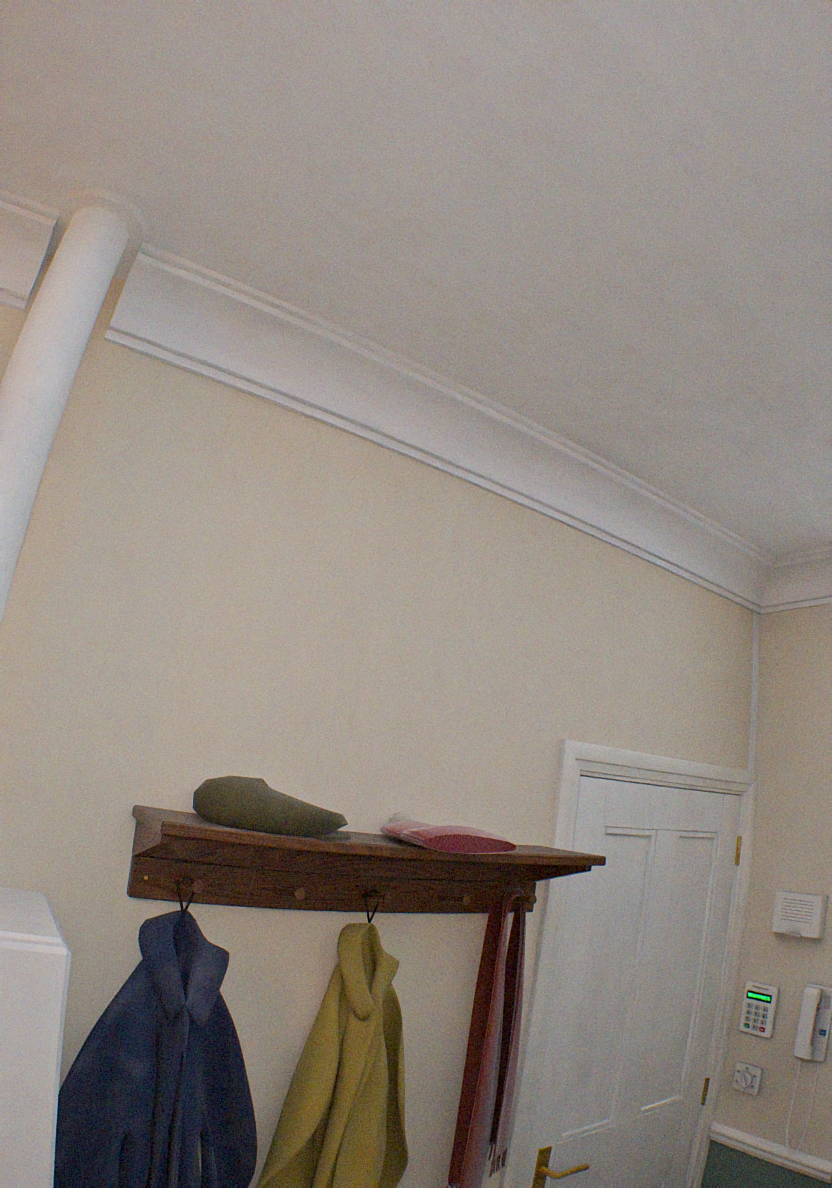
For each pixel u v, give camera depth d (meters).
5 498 0.851
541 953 1.474
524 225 0.959
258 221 1.010
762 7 0.553
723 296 1.026
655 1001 1.693
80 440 1.104
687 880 1.839
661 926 1.736
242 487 1.260
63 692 1.040
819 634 1.989
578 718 1.649
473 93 0.744
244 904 1.132
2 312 1.045
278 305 1.204
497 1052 1.322
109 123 0.818
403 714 1.383
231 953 1.121
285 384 1.303
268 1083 1.110
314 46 0.695
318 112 0.796
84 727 1.050
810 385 1.200
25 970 0.696
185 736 1.141
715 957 1.860
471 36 0.664
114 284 1.164
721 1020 1.836
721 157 0.768
